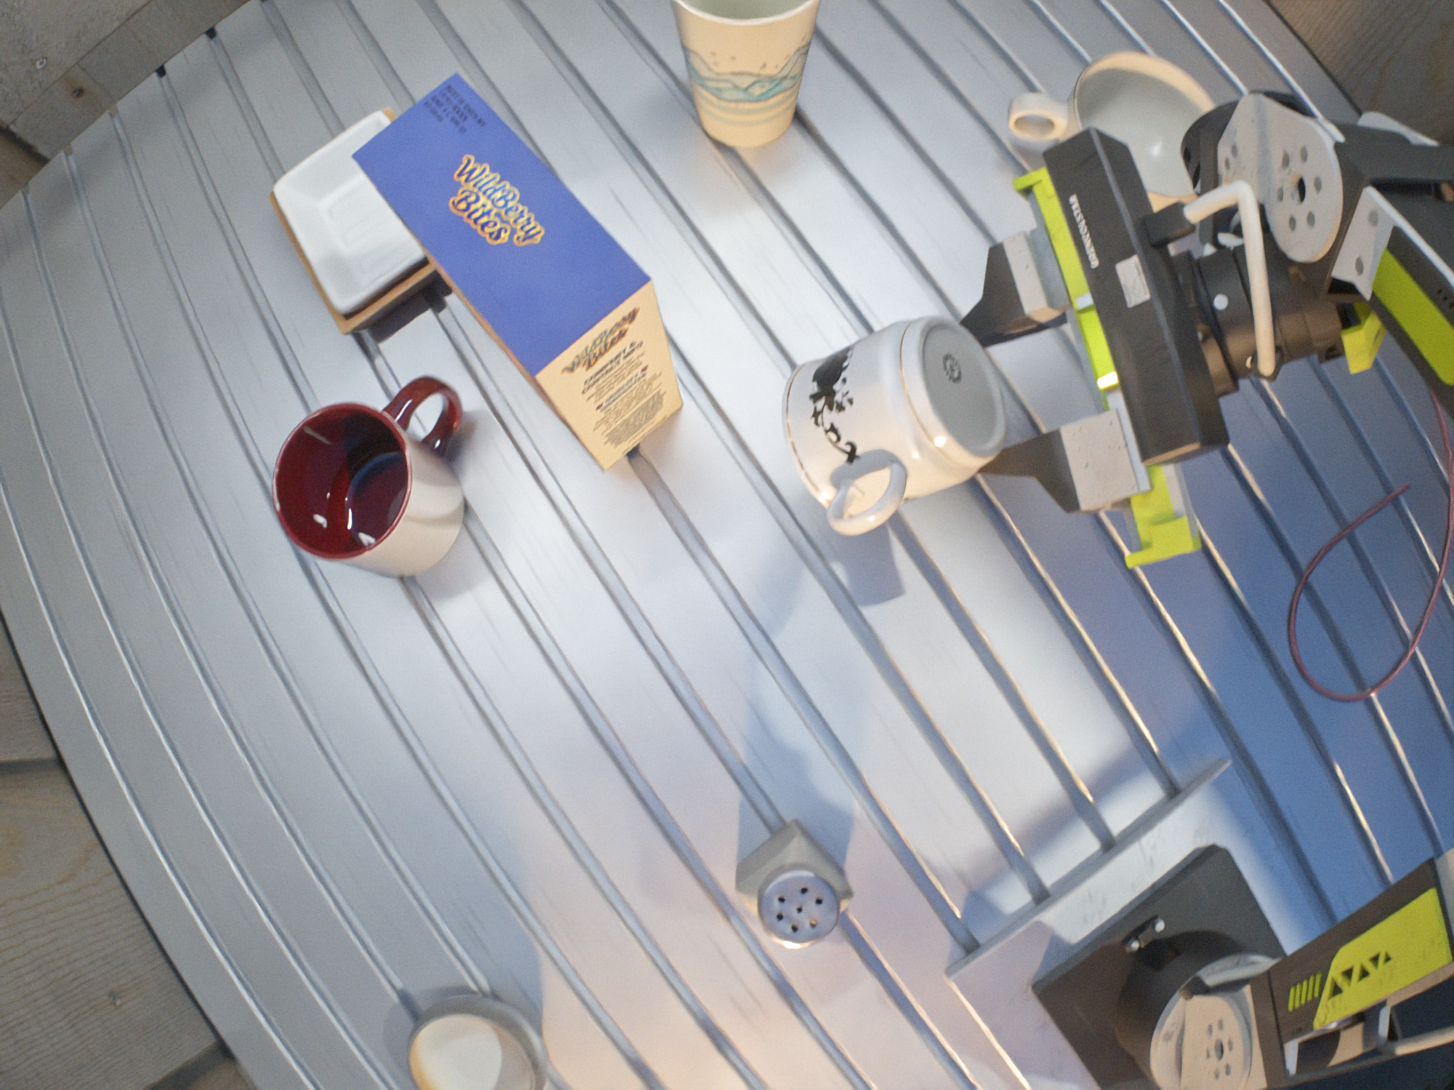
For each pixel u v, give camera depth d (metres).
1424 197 0.283
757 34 0.464
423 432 0.593
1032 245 0.438
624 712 0.558
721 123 0.578
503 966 0.536
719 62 0.498
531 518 0.574
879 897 0.542
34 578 0.571
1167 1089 0.429
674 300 0.592
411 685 0.560
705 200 0.601
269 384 0.586
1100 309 0.338
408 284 0.556
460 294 0.445
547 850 0.547
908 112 0.610
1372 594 0.564
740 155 0.606
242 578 0.569
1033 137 0.579
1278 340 0.366
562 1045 0.529
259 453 0.581
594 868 0.557
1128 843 0.533
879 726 0.556
